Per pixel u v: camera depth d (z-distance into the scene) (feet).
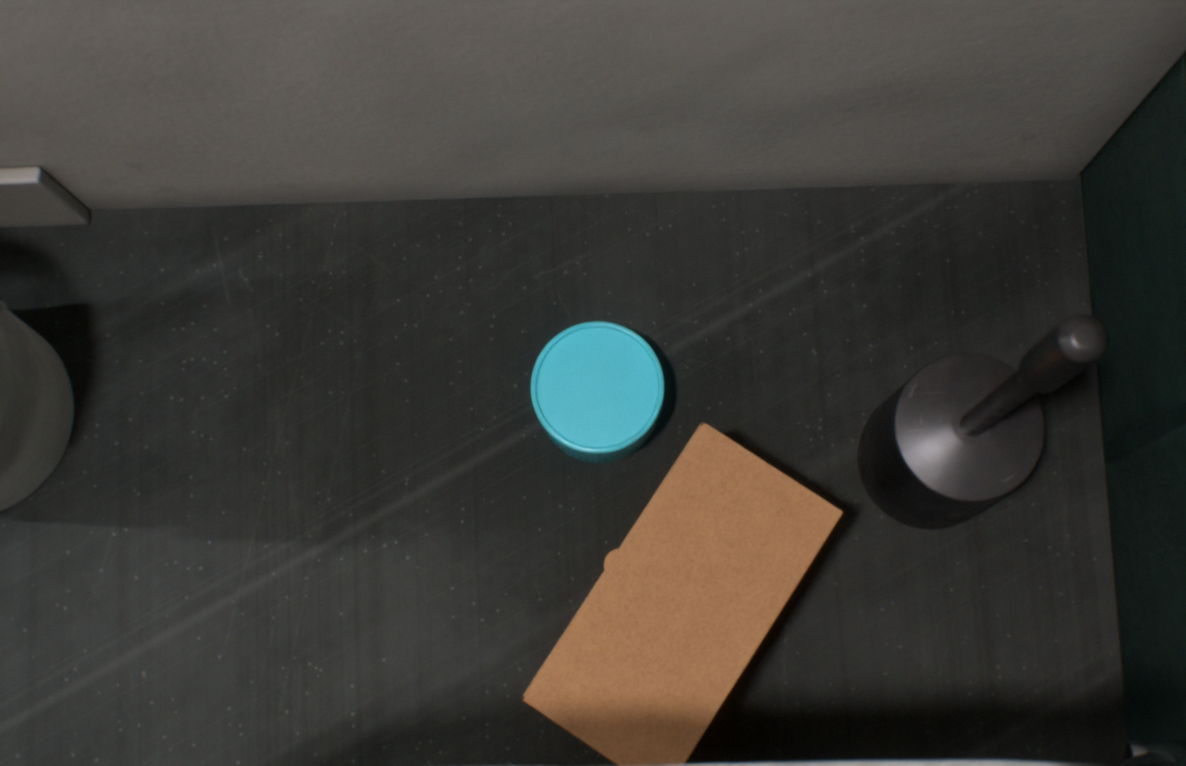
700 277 3.685
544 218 3.721
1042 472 3.580
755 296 3.673
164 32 2.764
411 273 3.704
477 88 3.056
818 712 3.493
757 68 2.991
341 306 3.694
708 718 3.030
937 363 3.170
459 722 3.509
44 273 3.727
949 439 3.123
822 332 3.653
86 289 3.717
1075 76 3.069
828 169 3.589
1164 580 3.175
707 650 3.054
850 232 3.696
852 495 3.581
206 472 3.628
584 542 3.576
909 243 3.687
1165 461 3.149
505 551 3.577
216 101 3.090
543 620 3.546
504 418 3.634
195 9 2.675
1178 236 3.054
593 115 3.215
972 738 3.474
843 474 3.590
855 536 3.563
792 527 3.094
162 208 3.749
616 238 3.707
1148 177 3.217
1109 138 3.464
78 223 3.726
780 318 3.662
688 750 3.020
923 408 3.145
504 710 3.511
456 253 3.710
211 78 2.975
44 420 3.459
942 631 3.519
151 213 3.748
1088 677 3.493
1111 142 3.451
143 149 3.350
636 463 3.607
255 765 3.503
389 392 3.652
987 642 3.512
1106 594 3.525
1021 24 2.819
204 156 3.402
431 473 3.615
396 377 3.659
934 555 3.551
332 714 3.519
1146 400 3.270
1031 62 2.994
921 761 2.170
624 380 3.444
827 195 3.714
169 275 3.718
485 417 3.636
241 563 3.587
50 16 2.689
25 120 3.166
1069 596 3.526
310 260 3.716
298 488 3.616
